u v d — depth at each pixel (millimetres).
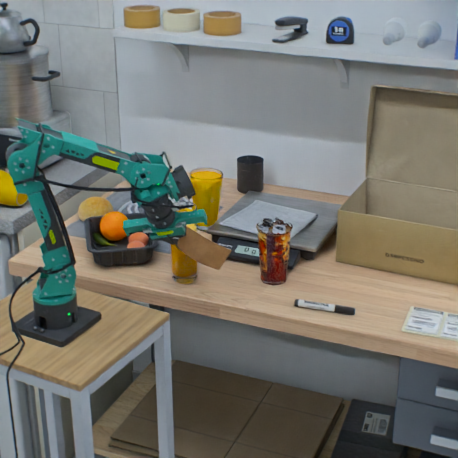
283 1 2527
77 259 2285
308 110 2622
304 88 2601
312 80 2582
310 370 2969
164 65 2751
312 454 2635
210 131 2776
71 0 2784
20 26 2660
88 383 1801
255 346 3020
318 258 2287
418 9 2390
